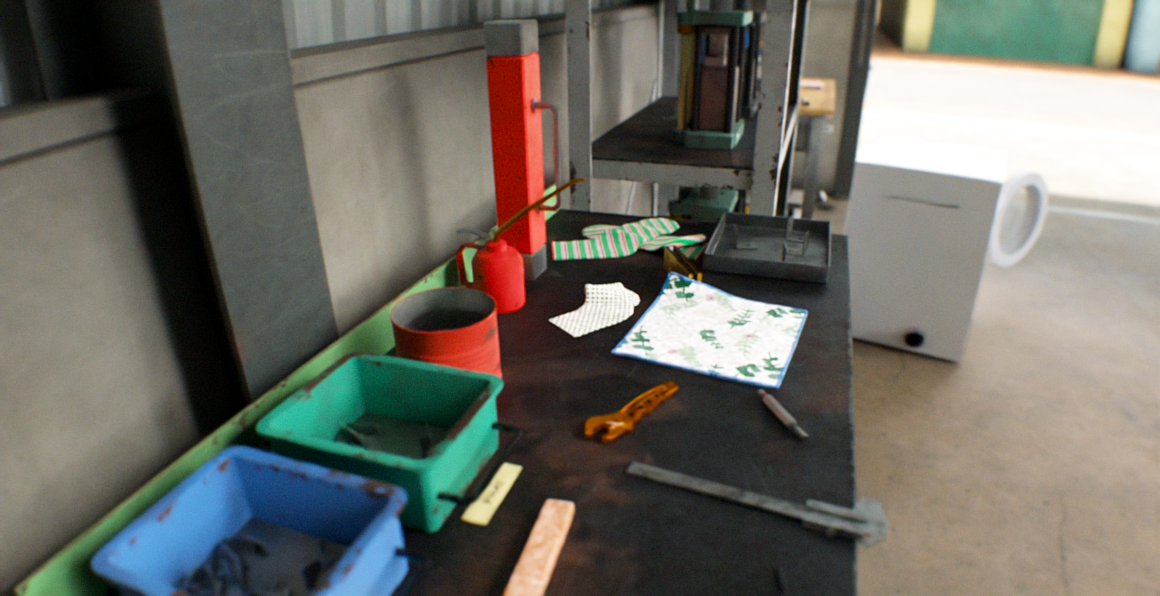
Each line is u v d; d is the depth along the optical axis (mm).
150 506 569
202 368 776
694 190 1716
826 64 3978
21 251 555
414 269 1191
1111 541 1602
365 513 548
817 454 695
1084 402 2167
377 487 538
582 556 576
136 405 693
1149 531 1620
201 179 605
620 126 1752
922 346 2445
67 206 592
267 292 707
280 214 710
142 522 498
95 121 602
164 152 686
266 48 655
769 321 958
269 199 691
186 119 579
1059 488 1794
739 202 1949
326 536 581
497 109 997
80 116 586
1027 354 2465
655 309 998
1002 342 2552
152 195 680
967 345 2537
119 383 670
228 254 649
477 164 1363
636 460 691
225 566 542
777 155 1330
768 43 1248
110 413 663
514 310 1007
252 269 682
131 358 681
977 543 1630
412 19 1333
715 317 972
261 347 709
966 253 2244
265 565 555
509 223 957
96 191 618
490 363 787
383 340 888
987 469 1883
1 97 627
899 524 1704
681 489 651
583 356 884
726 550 580
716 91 1497
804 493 643
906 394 2244
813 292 1054
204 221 619
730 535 596
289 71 691
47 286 583
